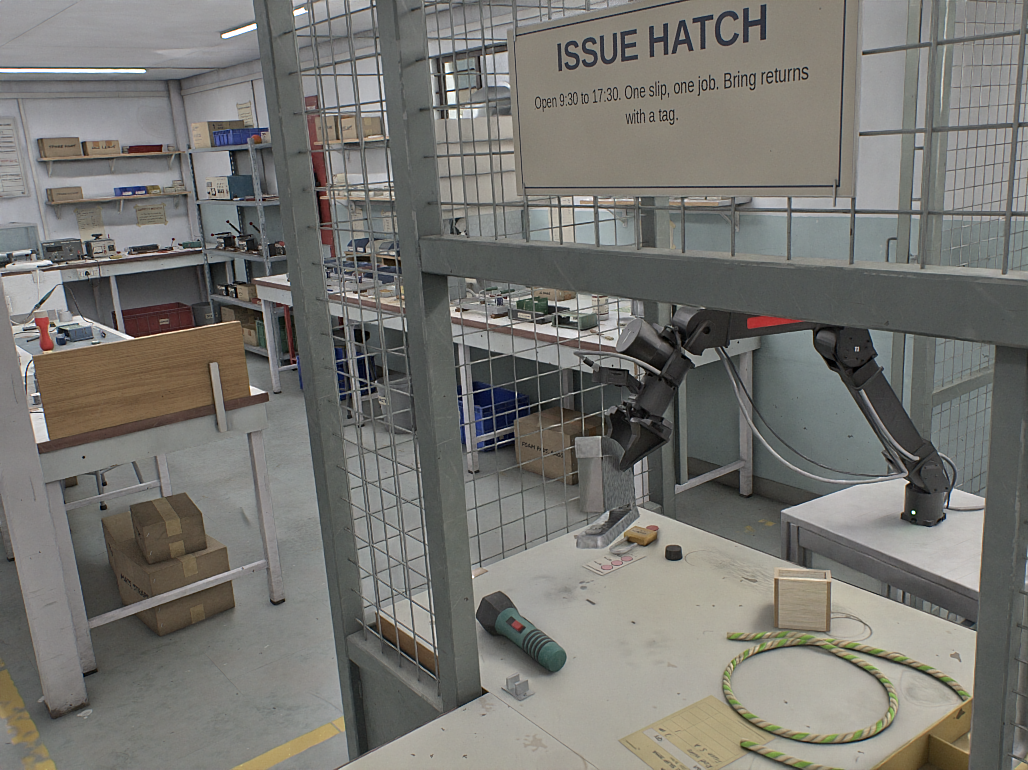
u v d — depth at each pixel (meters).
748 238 3.852
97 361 2.834
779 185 0.652
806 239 3.636
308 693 2.814
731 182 0.684
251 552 3.842
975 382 2.580
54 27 4.966
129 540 3.439
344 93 6.216
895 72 3.224
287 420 5.719
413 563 3.639
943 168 2.286
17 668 3.076
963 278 0.556
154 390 2.954
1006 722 0.645
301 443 5.245
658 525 1.661
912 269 0.591
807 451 3.840
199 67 7.506
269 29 1.198
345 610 1.411
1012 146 0.533
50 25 4.890
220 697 2.826
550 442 4.393
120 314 7.856
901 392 2.473
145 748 2.609
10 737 2.707
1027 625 0.670
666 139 0.724
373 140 5.695
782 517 1.669
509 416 4.941
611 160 0.776
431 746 1.093
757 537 3.671
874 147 3.339
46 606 2.714
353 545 1.401
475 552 3.699
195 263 8.158
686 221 4.097
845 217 3.485
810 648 1.245
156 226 8.617
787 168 0.644
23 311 4.921
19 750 2.644
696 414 4.288
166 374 2.969
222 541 3.972
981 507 1.619
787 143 0.640
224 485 4.652
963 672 1.173
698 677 1.195
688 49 0.690
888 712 1.089
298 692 2.823
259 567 3.321
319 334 1.309
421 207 1.020
